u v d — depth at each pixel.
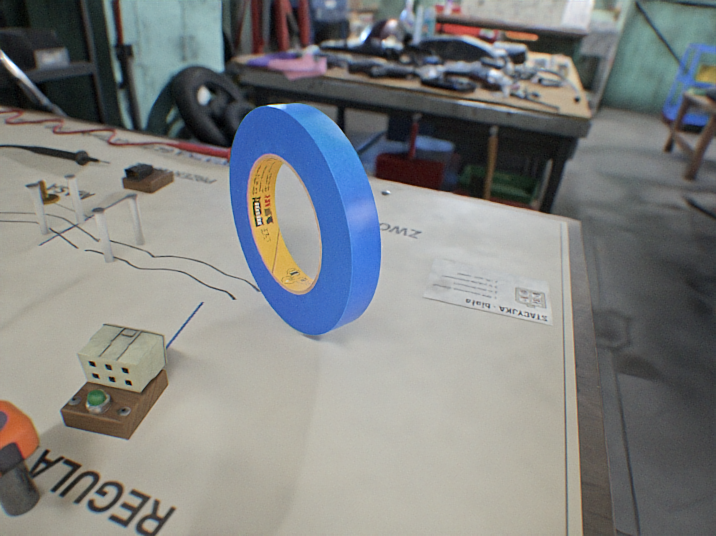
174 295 0.310
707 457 1.228
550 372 0.276
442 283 0.350
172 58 2.660
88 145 0.549
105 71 2.330
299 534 0.182
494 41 5.467
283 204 0.449
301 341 0.281
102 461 0.201
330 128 0.226
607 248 2.281
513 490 0.207
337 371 0.262
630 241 2.375
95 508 0.183
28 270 0.319
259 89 1.613
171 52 2.641
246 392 0.243
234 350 0.269
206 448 0.212
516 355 0.287
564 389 0.265
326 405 0.240
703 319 1.808
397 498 0.199
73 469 0.197
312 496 0.197
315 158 0.220
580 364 0.285
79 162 0.485
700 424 1.329
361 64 1.561
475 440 0.229
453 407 0.246
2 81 1.770
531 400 0.255
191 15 2.715
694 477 1.170
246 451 0.213
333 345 0.281
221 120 2.794
